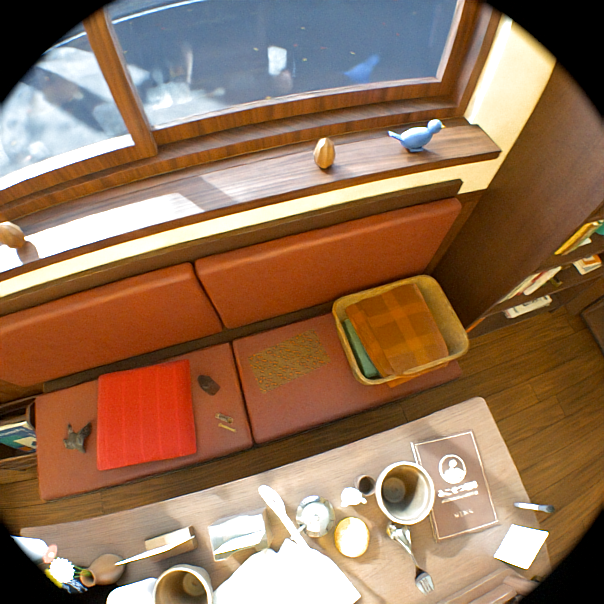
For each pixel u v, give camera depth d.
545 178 0.695
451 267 1.184
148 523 0.634
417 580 0.581
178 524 0.635
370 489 0.656
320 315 1.147
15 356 0.795
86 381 1.048
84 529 0.622
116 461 0.887
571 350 1.518
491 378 1.466
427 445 0.696
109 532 0.623
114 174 0.560
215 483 1.286
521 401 1.414
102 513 1.223
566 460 1.287
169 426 0.944
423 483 0.602
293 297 0.997
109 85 0.438
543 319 1.597
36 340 0.765
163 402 0.977
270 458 1.330
